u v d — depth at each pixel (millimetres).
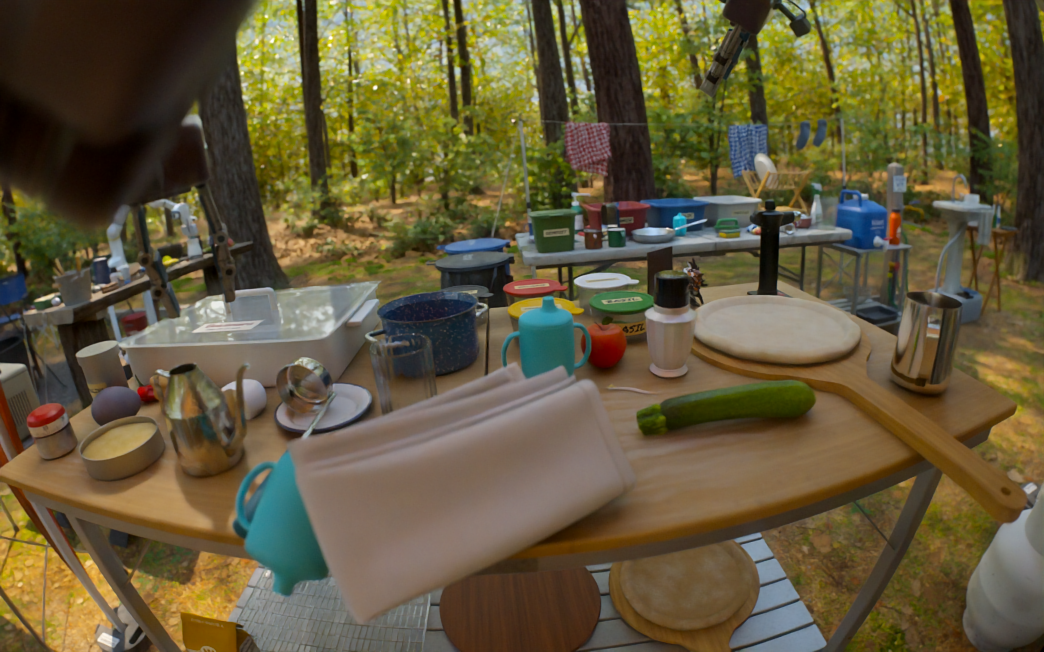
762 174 2288
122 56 59
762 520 309
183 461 402
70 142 73
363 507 268
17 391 853
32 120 65
